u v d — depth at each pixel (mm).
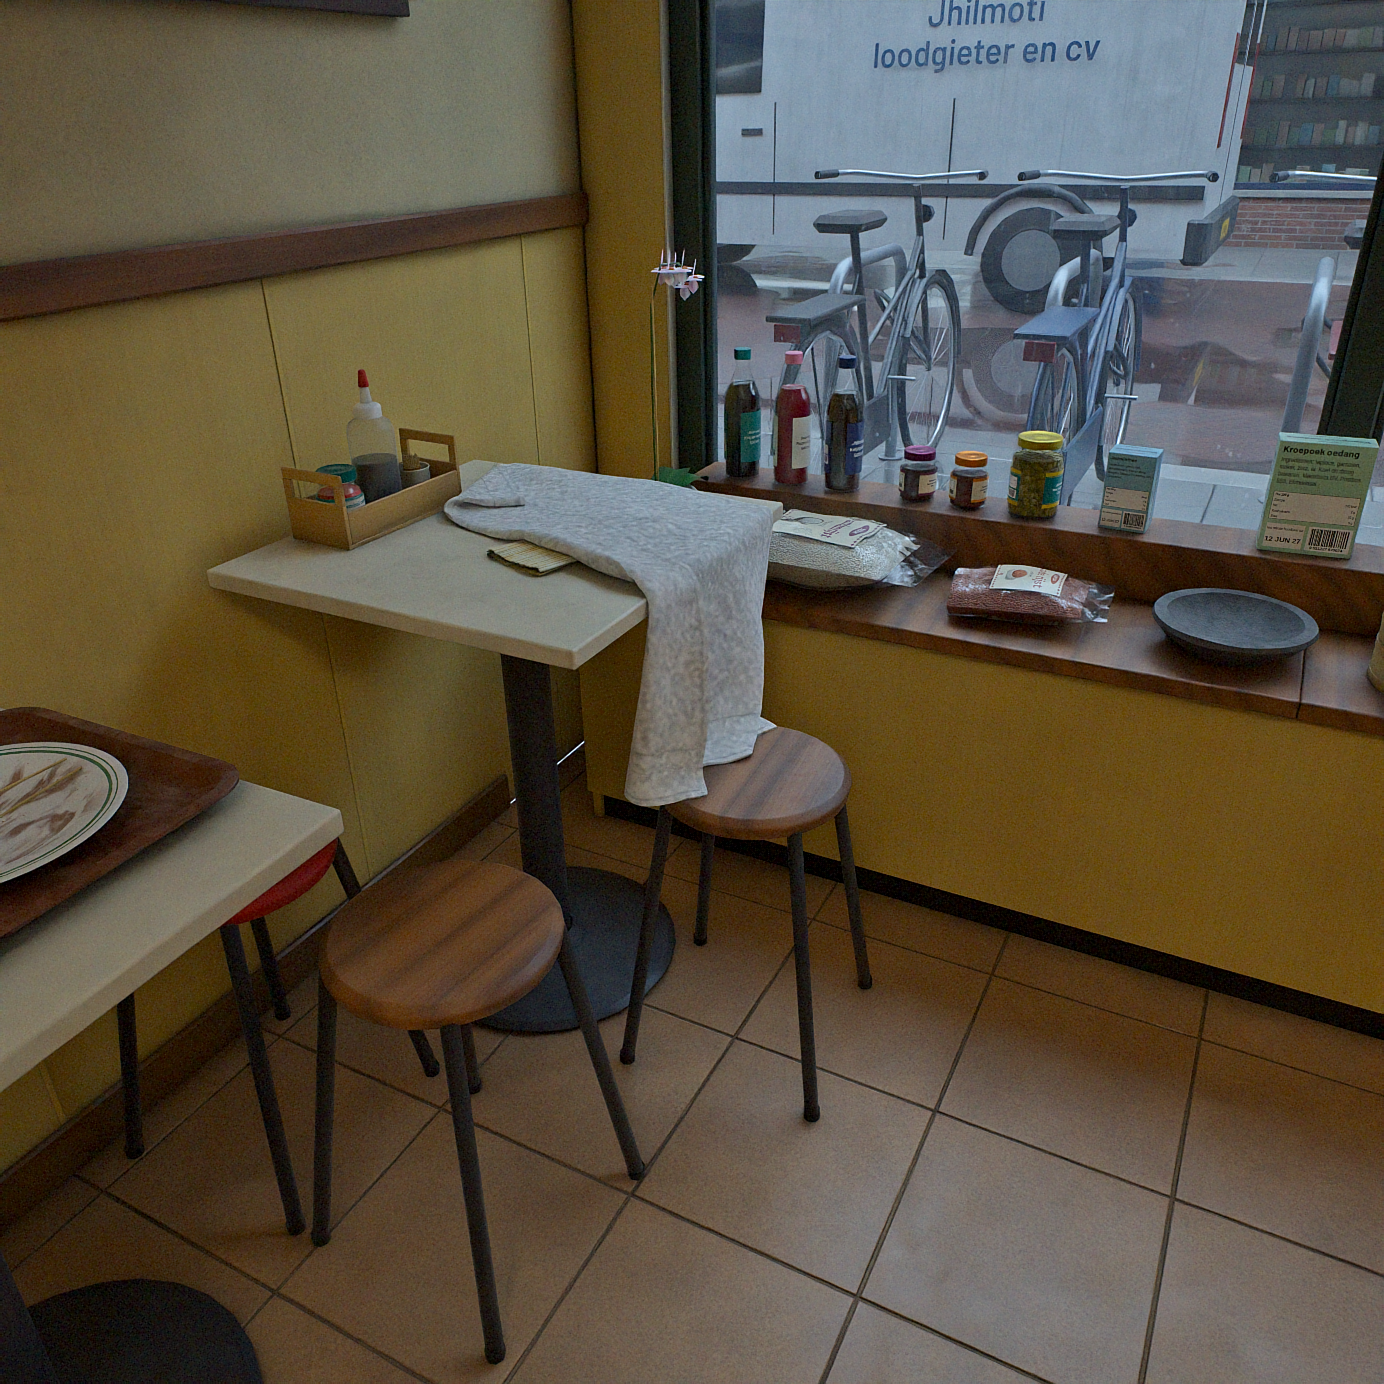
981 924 1954
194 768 1001
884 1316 1325
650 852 2164
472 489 1704
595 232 2146
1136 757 1664
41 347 1275
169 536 1473
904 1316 1325
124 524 1411
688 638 1430
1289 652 1534
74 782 988
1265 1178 1484
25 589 1314
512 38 1876
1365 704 1492
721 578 1538
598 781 2208
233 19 1411
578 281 2175
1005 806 1802
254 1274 1389
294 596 1426
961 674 1743
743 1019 1762
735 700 1611
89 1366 1268
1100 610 1784
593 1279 1374
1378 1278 1356
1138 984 1814
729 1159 1527
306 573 1471
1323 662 1605
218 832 941
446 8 1730
